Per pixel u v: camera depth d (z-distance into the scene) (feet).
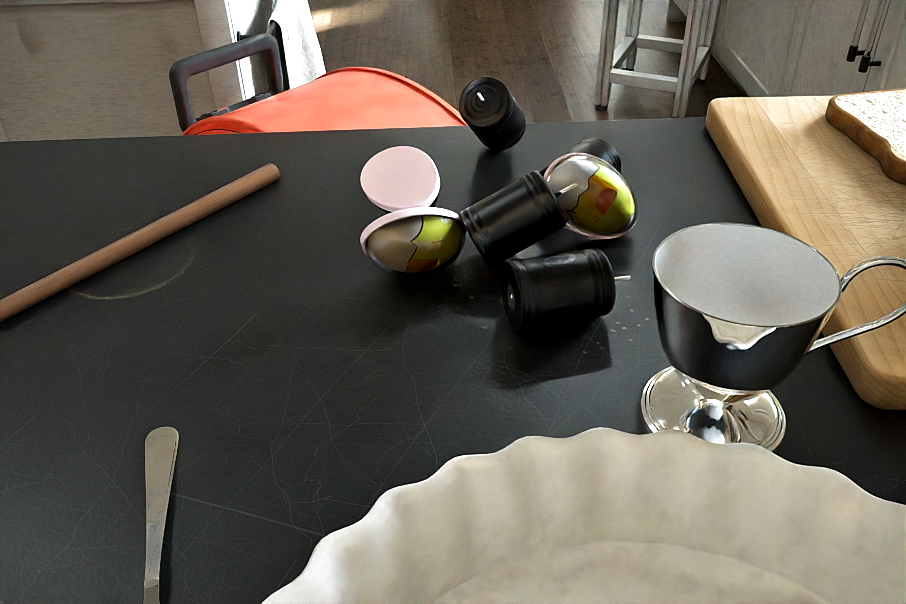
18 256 1.581
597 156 1.639
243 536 1.059
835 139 1.771
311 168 1.843
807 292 1.102
